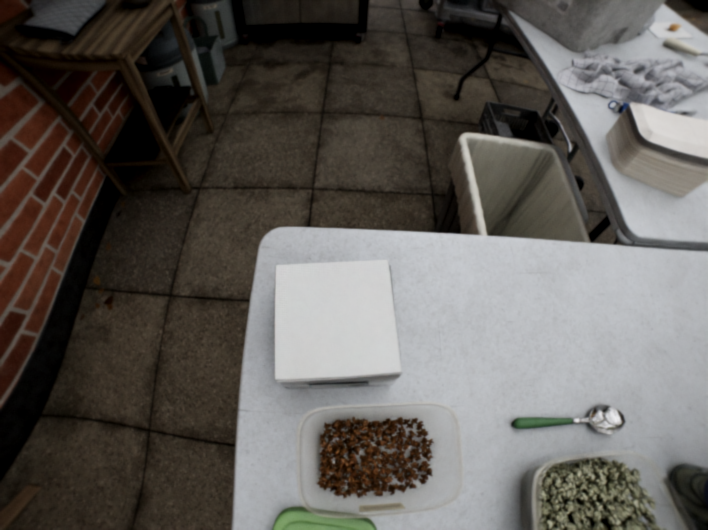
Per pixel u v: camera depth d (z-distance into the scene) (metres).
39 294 0.942
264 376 0.386
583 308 0.445
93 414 0.955
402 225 1.378
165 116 1.268
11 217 0.845
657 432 0.362
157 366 1.067
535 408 0.379
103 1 0.894
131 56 0.831
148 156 1.151
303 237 0.473
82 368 1.022
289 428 0.360
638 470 0.298
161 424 0.972
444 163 1.550
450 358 0.407
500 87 1.906
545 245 0.491
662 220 0.540
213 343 1.120
